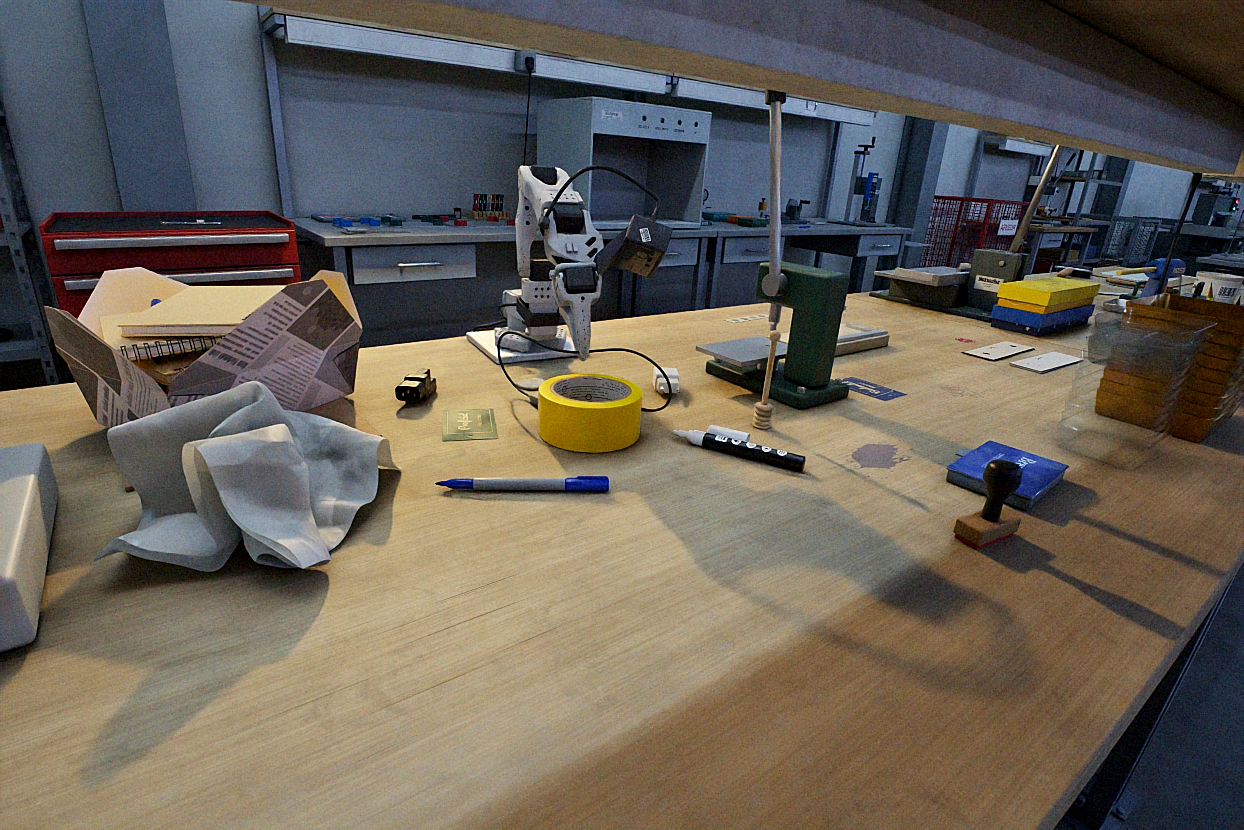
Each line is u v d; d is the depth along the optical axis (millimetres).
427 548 458
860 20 348
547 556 457
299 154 2573
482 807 276
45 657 338
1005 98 464
